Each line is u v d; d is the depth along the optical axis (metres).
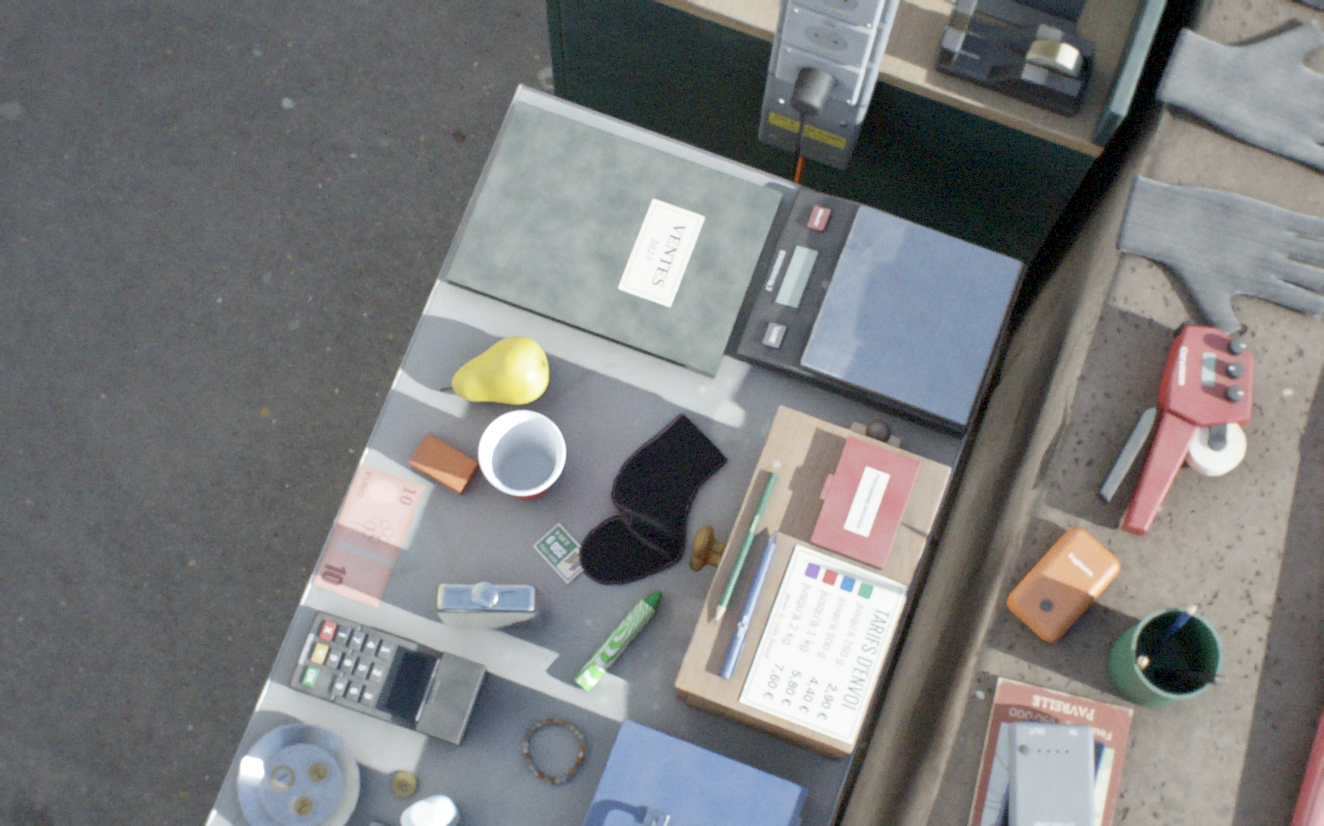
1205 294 1.912
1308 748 1.831
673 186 2.073
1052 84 2.000
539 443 1.996
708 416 2.040
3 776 2.680
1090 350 1.911
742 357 2.038
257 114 2.890
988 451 2.471
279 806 1.946
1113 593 1.859
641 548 2.004
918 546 1.862
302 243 2.848
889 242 2.036
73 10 2.921
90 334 2.815
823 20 1.881
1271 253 1.924
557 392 2.044
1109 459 1.886
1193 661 1.828
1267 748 1.830
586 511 2.017
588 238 2.059
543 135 2.083
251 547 2.752
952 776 1.820
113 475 2.771
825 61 1.965
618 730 1.970
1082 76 2.039
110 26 2.916
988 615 1.863
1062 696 1.829
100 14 2.920
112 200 2.858
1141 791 1.820
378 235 2.852
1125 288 1.923
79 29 2.914
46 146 2.875
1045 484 1.883
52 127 2.881
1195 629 1.786
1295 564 1.867
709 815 1.867
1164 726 1.834
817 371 2.007
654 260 2.055
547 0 2.231
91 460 2.775
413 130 2.888
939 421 2.010
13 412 2.789
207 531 2.756
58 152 2.873
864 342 2.013
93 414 2.790
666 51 2.238
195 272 2.837
